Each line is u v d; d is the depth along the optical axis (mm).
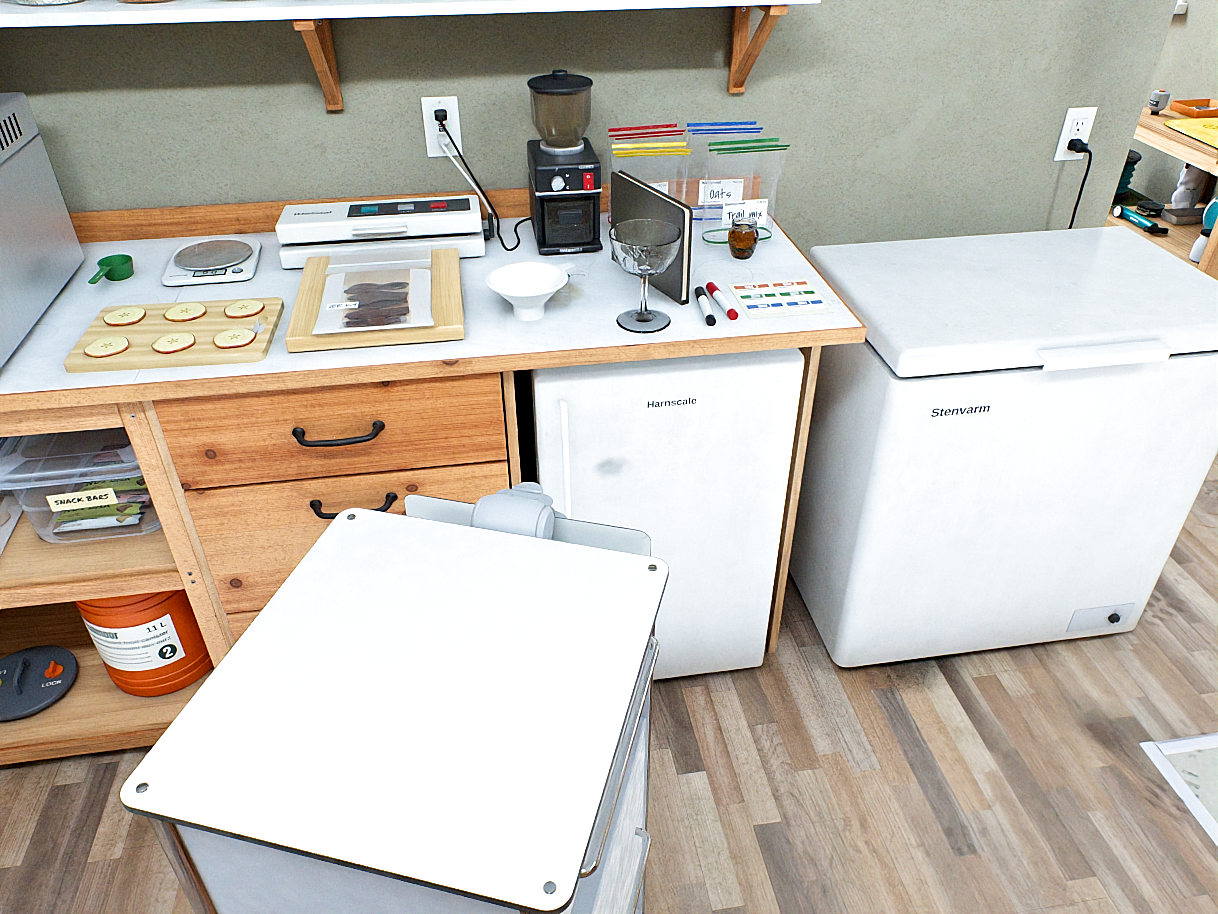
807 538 2159
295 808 829
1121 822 1788
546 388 1550
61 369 1415
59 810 1814
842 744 1938
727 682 2077
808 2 1575
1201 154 2725
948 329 1650
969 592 1975
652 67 1830
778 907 1650
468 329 1523
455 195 1895
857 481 1831
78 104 1704
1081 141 2047
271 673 959
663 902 1658
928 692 2053
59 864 1721
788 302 1600
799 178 2013
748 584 1899
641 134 1750
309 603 1044
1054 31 1918
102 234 1827
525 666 966
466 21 1728
